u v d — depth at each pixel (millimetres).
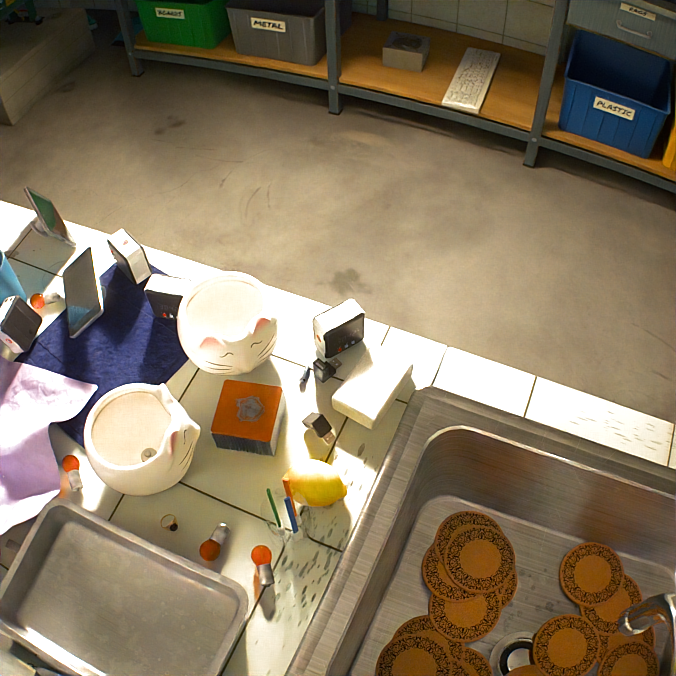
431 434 769
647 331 1845
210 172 2266
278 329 790
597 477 740
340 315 797
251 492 737
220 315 849
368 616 780
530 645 793
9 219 1002
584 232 2069
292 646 637
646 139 1966
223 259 2036
